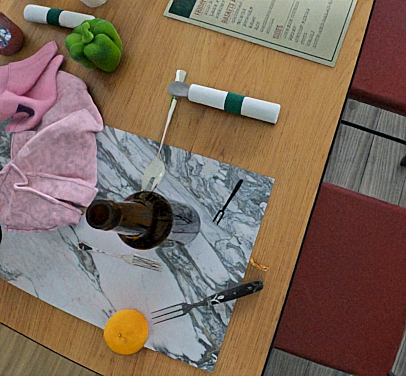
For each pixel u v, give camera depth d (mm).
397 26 942
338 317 815
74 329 574
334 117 616
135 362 559
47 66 665
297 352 808
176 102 639
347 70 631
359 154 1358
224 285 572
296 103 625
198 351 555
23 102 597
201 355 554
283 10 657
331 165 1356
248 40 651
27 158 589
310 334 812
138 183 612
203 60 651
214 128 625
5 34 620
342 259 839
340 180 1343
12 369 748
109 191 613
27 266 596
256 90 634
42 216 570
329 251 844
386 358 791
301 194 594
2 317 583
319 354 802
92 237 599
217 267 578
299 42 643
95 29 587
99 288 583
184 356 555
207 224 592
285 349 811
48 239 603
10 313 584
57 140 581
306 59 639
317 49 638
